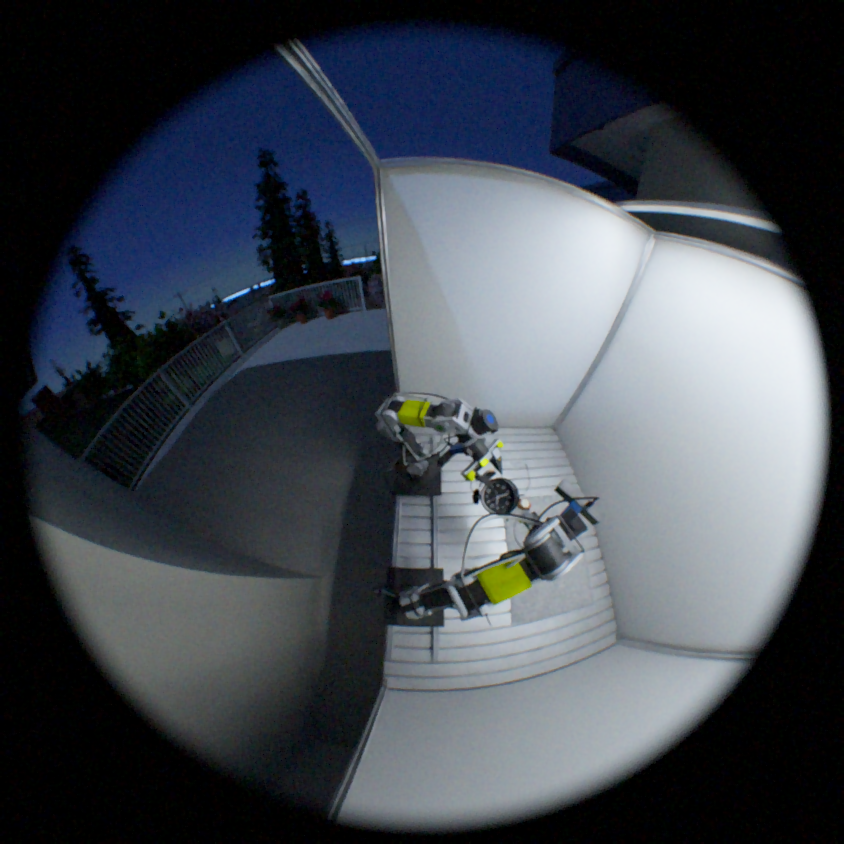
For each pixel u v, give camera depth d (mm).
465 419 485
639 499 424
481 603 246
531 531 333
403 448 613
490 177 255
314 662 667
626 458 505
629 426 498
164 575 195
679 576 203
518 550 256
